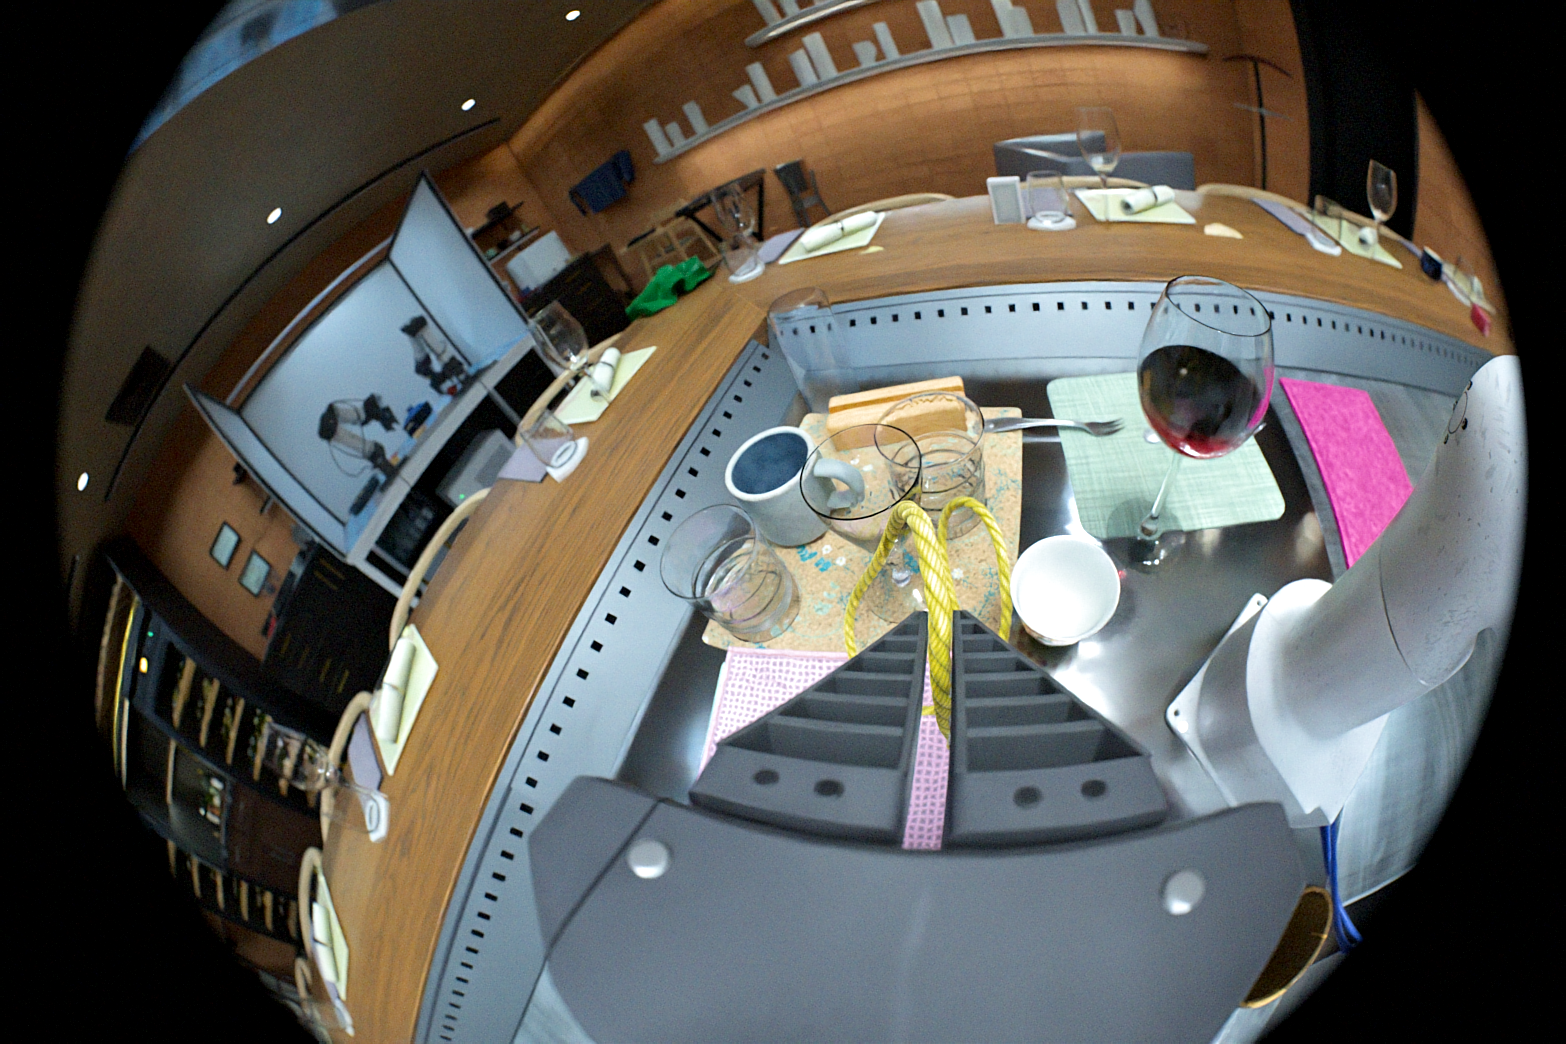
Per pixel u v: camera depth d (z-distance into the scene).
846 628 0.274
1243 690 0.115
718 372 0.540
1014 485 0.343
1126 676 0.207
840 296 0.558
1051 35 1.042
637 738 0.320
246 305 0.937
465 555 0.625
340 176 1.026
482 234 2.743
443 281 1.668
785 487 0.335
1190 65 0.791
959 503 0.275
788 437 0.390
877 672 0.099
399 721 0.381
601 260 3.670
